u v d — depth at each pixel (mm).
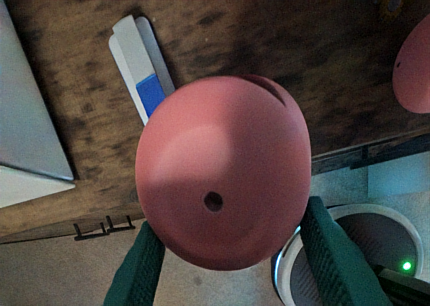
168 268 1078
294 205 79
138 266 94
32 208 290
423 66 194
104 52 231
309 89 235
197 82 67
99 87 242
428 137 588
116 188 278
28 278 1125
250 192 81
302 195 78
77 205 287
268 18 217
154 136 76
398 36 218
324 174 908
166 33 224
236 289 1103
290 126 67
